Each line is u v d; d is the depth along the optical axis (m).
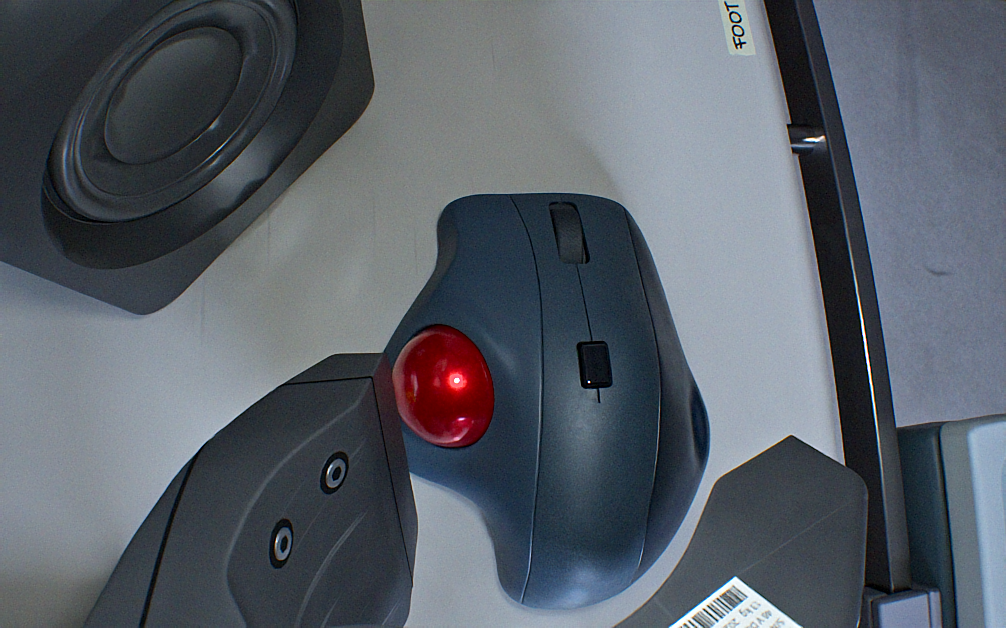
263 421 0.118
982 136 1.196
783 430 0.211
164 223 0.174
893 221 1.131
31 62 0.093
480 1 0.232
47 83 0.098
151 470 0.189
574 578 0.156
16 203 0.111
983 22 1.261
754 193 0.228
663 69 0.234
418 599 0.190
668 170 0.226
